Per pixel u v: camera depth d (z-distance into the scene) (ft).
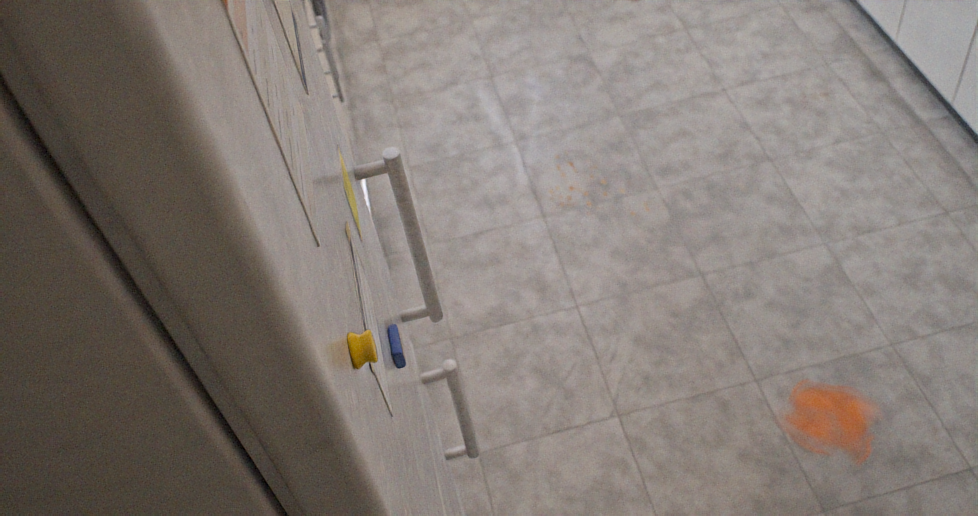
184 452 1.654
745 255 7.671
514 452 6.691
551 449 6.674
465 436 5.293
